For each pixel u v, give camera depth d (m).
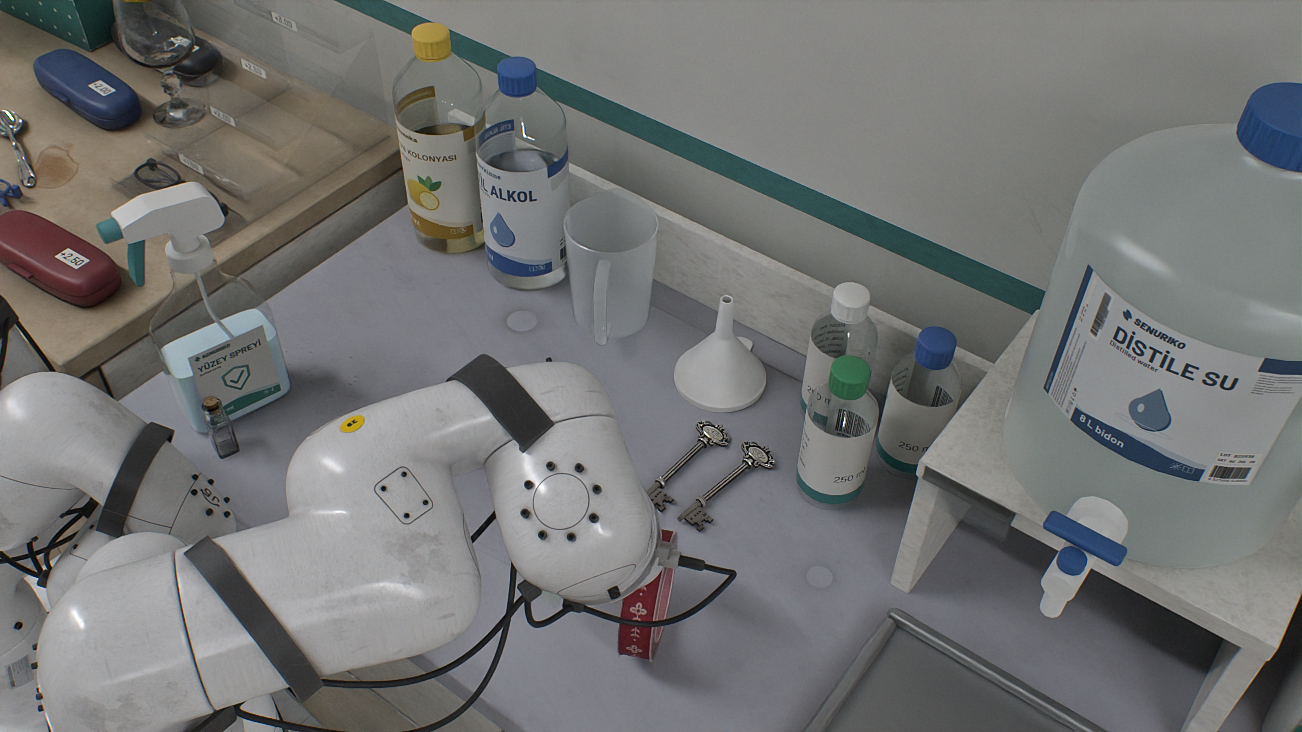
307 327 1.235
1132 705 0.954
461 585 0.591
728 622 0.999
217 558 0.563
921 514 0.952
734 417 1.159
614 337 1.233
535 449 0.614
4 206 1.320
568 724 0.932
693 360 1.169
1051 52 0.912
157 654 0.544
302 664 0.564
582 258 1.319
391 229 1.348
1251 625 0.808
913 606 1.013
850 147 1.079
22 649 0.989
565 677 0.960
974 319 1.105
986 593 1.024
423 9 1.331
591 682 0.958
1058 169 0.965
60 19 1.544
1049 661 0.980
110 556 0.675
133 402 1.158
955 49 0.960
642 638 0.913
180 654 0.547
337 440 0.599
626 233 1.280
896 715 0.939
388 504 0.584
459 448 0.625
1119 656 0.984
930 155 1.032
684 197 1.247
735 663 0.972
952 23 0.949
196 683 0.552
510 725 0.940
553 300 1.271
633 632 0.912
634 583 0.673
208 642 0.550
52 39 1.572
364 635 0.573
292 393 1.170
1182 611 0.828
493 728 1.004
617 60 1.194
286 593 0.562
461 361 1.205
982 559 1.049
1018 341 0.995
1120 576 0.845
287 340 1.221
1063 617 1.009
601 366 1.204
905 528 0.974
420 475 0.600
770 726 0.934
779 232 1.193
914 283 1.124
